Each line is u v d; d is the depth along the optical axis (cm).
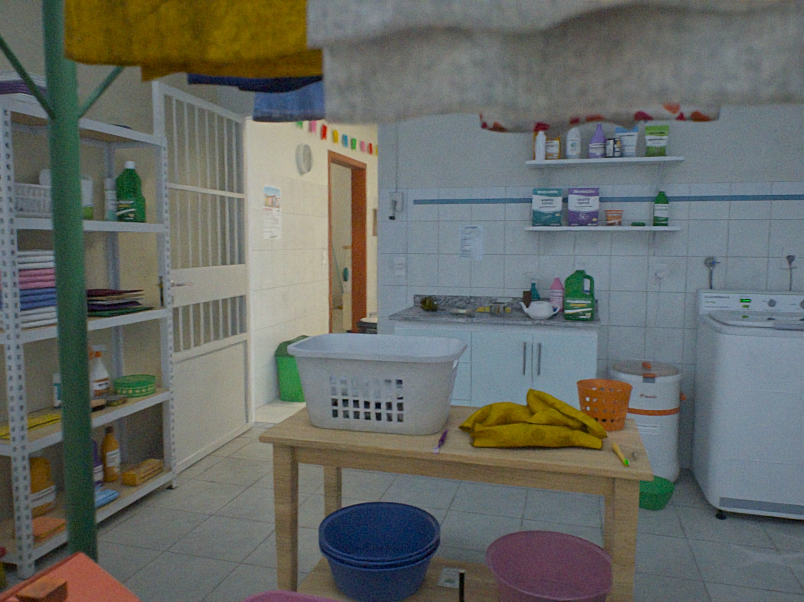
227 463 352.9
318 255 574.7
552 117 54.8
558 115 54.5
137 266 335.2
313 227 561.7
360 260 703.2
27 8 263.7
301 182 534.2
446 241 372.7
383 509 220.2
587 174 349.0
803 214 322.2
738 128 327.1
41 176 262.1
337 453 181.8
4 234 219.1
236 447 380.2
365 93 57.1
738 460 277.4
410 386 179.4
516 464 163.0
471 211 367.2
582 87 53.1
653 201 340.4
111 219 297.4
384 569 182.7
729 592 225.2
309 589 197.6
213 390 372.7
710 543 261.8
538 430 170.2
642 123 339.2
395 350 212.0
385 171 379.5
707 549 256.7
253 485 321.4
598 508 295.6
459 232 370.0
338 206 1149.8
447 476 173.6
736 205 330.0
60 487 288.2
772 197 325.0
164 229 303.3
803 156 320.5
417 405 180.5
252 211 453.9
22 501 228.1
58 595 90.3
